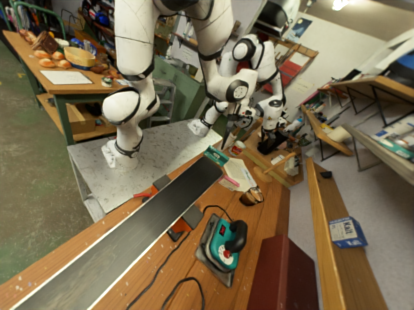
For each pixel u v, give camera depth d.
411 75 0.593
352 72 1.274
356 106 1.190
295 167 1.023
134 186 0.654
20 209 1.021
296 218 0.704
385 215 0.425
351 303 0.268
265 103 0.840
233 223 0.489
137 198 0.508
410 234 0.353
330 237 0.381
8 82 1.864
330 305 0.256
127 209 0.468
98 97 1.245
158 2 0.319
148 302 0.337
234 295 0.411
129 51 0.357
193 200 0.397
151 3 0.325
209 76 0.576
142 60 0.377
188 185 0.428
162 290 0.361
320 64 2.650
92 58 1.352
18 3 1.222
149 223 0.312
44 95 1.667
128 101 0.422
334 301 0.256
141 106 0.463
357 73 1.257
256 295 0.405
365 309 0.270
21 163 1.237
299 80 2.910
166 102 2.003
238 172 0.859
